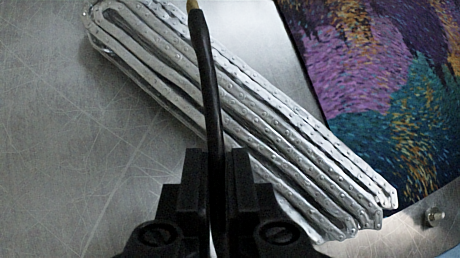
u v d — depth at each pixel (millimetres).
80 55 221
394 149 249
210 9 253
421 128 262
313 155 201
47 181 194
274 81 247
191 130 224
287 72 251
